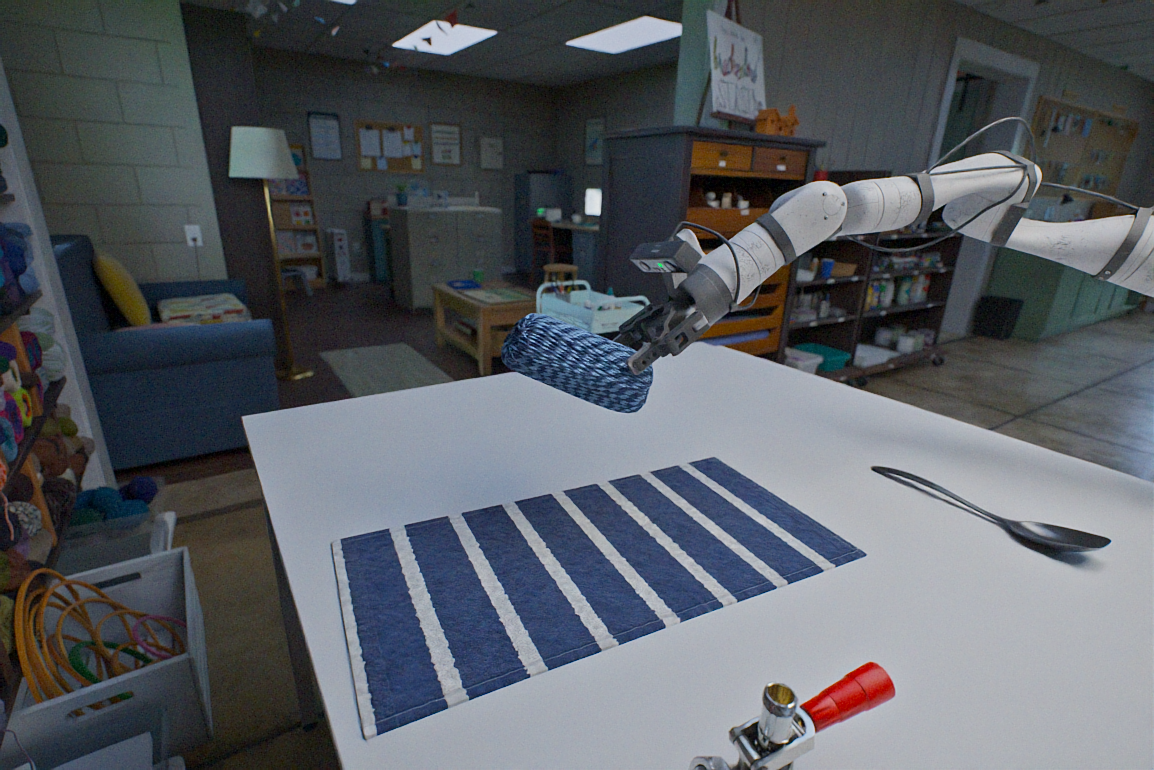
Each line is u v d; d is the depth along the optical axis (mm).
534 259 7200
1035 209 5485
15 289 1504
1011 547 750
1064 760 466
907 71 3798
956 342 5051
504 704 499
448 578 648
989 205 811
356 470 890
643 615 602
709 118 2986
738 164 2285
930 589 664
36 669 1110
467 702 500
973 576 689
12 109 1741
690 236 725
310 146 6374
